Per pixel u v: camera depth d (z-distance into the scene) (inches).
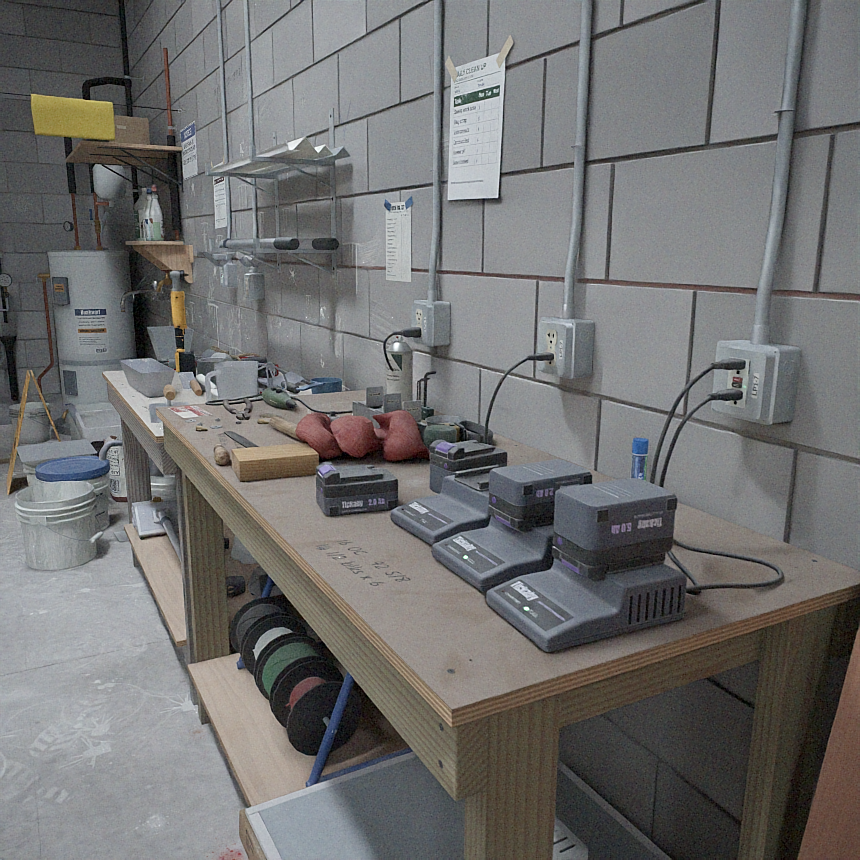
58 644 101.10
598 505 31.77
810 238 39.96
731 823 48.66
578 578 34.27
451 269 71.91
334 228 95.22
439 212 72.13
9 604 112.24
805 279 40.44
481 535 40.20
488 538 39.79
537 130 58.66
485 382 68.68
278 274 116.61
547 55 57.35
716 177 44.73
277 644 70.44
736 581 37.82
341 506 46.48
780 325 41.96
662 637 32.30
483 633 32.52
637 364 51.88
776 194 40.52
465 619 33.73
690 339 47.80
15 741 81.29
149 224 167.11
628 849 53.40
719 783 49.22
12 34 206.25
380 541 42.61
